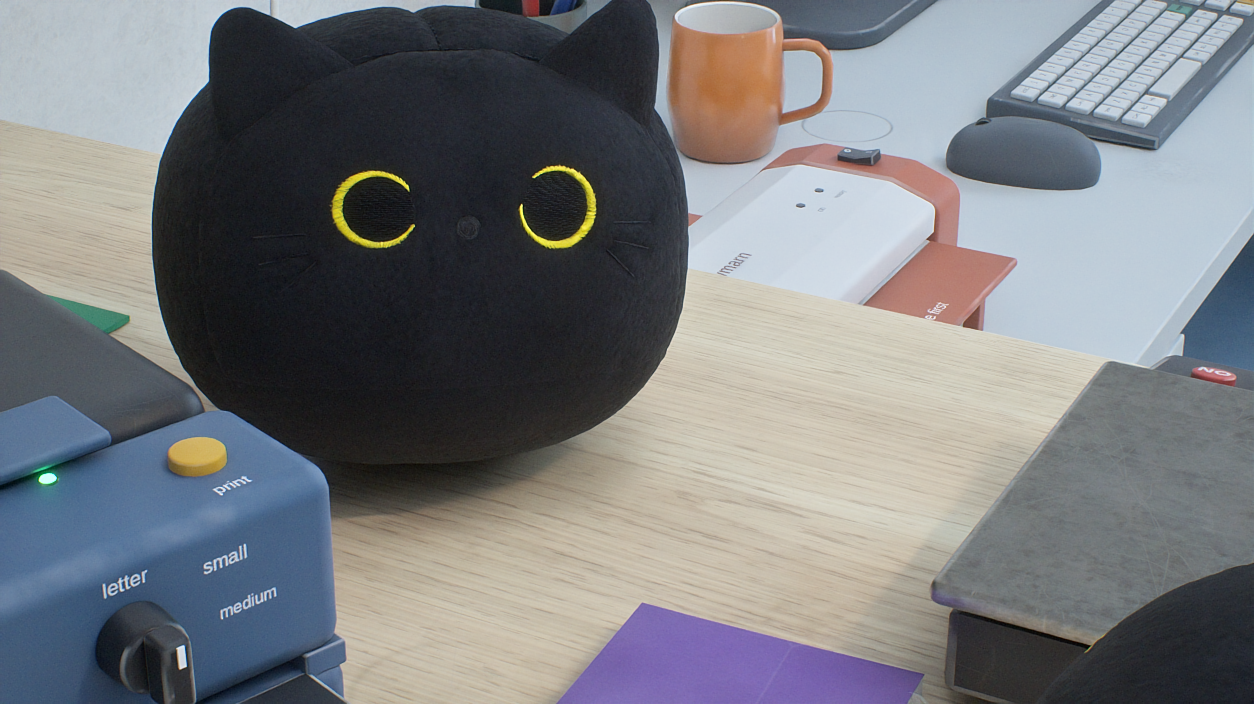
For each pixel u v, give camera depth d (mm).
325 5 1624
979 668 736
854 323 1009
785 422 925
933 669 768
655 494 873
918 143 1652
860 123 1689
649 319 833
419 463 850
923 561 830
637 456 900
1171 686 468
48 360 686
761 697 731
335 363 793
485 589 812
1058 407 938
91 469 632
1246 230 1543
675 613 774
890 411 934
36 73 1373
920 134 1669
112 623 596
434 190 783
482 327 794
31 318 712
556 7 1623
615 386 836
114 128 1447
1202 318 2070
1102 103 1674
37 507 614
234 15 799
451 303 788
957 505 866
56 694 595
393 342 789
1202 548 745
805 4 1896
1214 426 820
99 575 593
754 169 1606
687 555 833
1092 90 1694
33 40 1364
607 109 821
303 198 782
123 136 1457
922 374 964
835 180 1406
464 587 813
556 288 800
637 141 826
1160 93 1697
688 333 999
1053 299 1413
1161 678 473
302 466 635
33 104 1376
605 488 877
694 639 760
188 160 815
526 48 829
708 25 1640
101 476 629
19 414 644
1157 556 740
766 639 761
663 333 847
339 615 797
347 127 786
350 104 790
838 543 841
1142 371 860
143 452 641
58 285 1043
